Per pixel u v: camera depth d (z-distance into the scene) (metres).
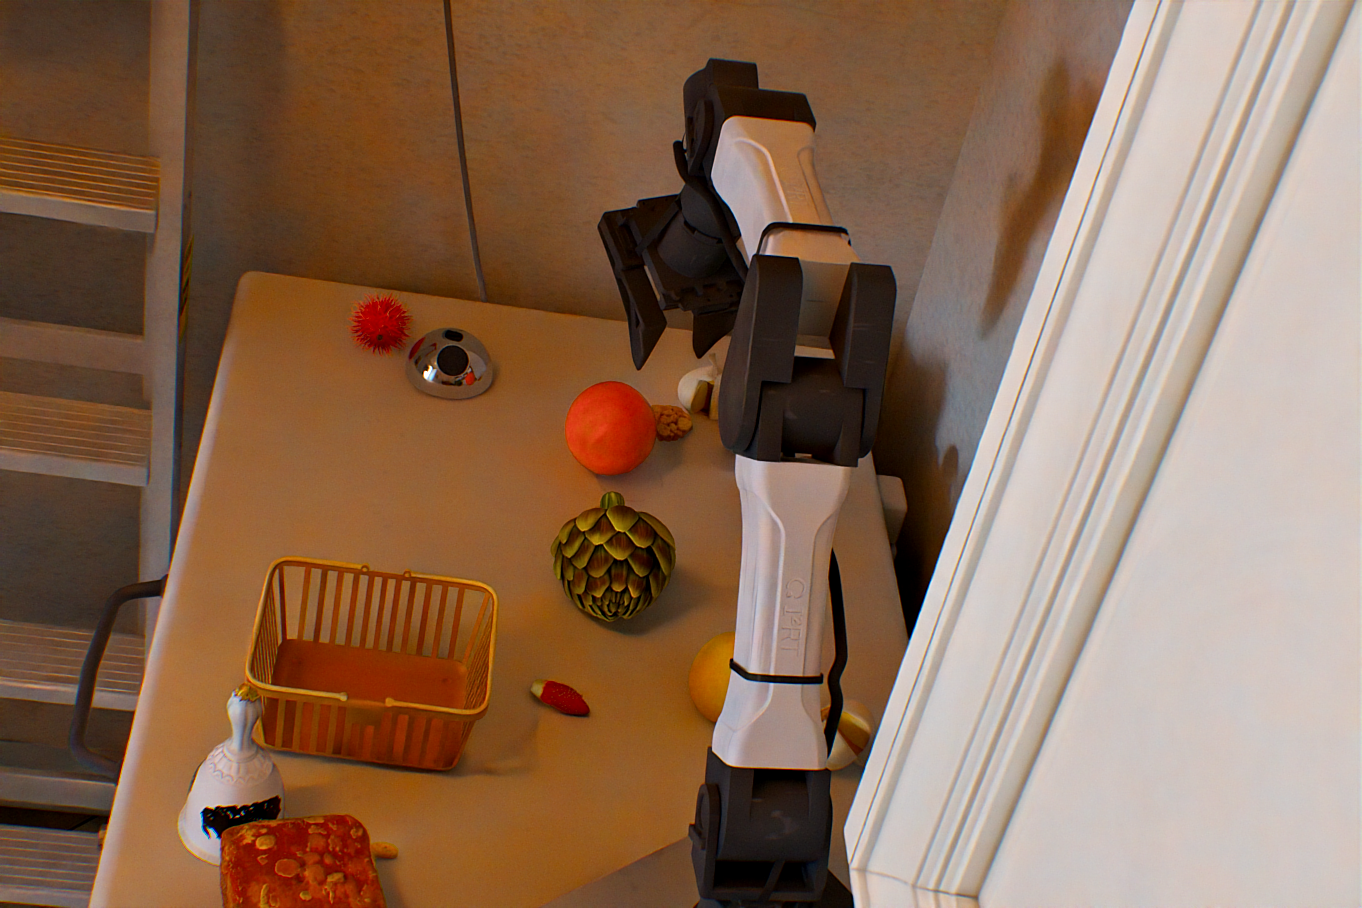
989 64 1.902
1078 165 0.538
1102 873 0.462
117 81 1.882
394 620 1.512
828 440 1.271
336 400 1.783
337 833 1.319
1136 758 0.451
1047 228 1.670
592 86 1.905
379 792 1.429
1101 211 0.518
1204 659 0.422
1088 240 0.523
